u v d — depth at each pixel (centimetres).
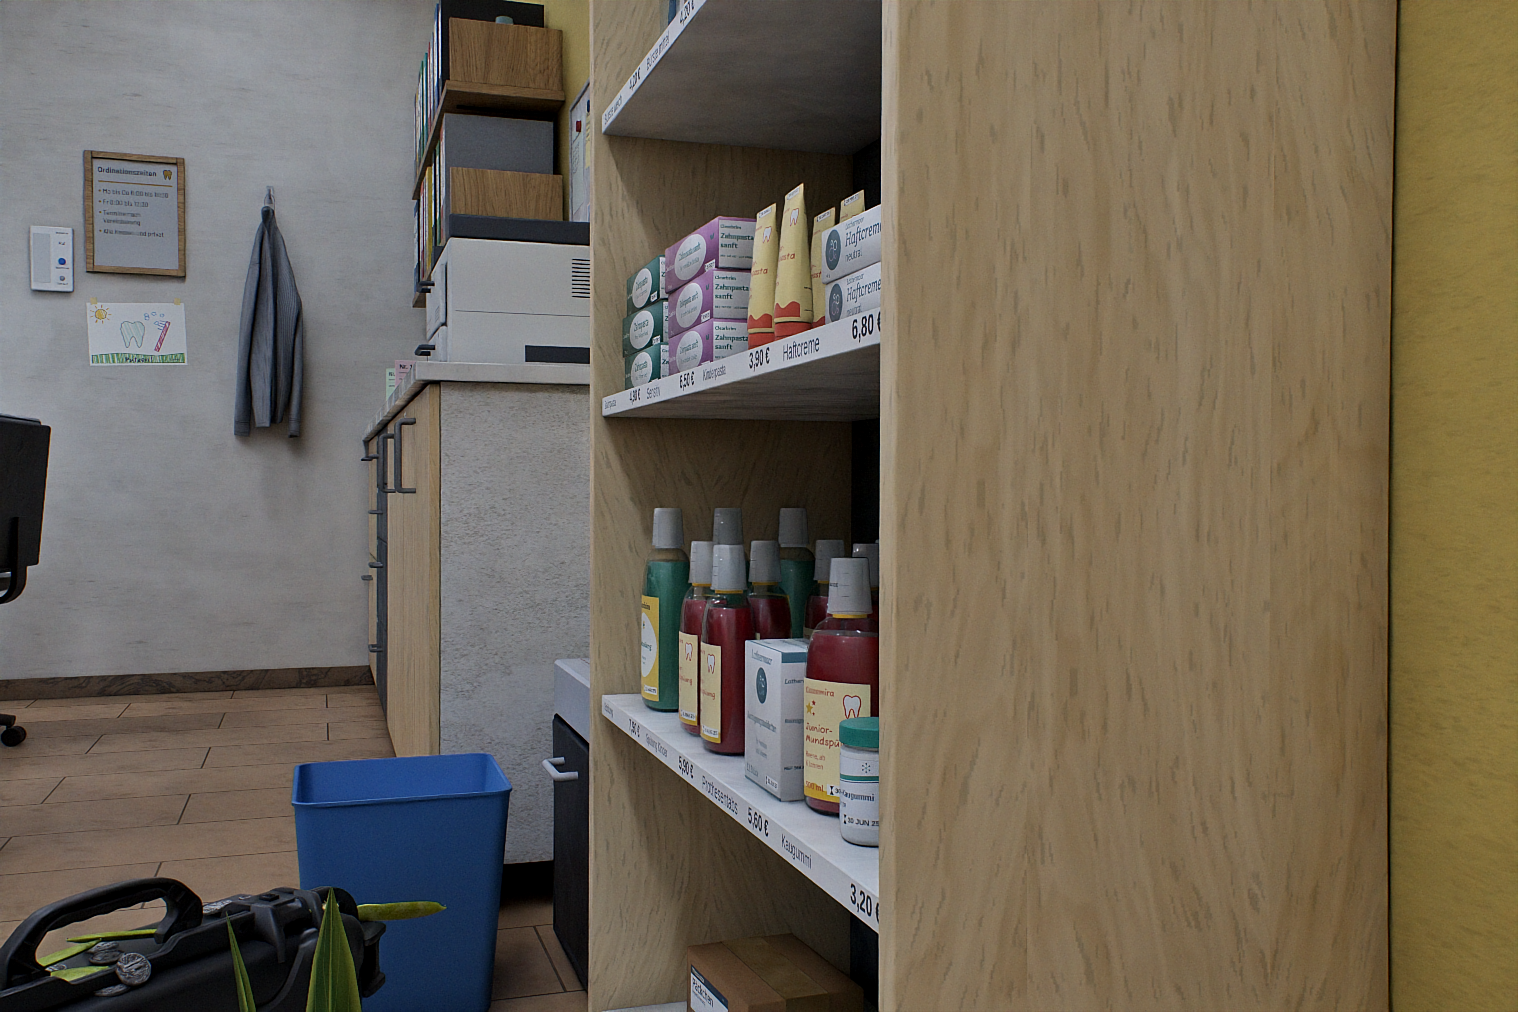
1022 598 76.5
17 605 456.2
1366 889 83.8
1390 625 84.4
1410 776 83.0
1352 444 83.2
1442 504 80.6
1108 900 78.4
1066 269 77.1
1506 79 76.6
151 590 468.2
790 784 102.8
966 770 75.6
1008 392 76.1
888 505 74.8
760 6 114.7
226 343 474.4
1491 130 77.5
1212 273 80.0
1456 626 79.7
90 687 462.1
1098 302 77.8
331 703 446.8
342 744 374.7
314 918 111.2
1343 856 83.3
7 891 239.6
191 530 471.8
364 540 489.0
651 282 141.2
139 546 466.9
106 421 463.4
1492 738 77.4
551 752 227.2
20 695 455.9
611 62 155.9
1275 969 81.9
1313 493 82.4
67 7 458.8
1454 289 79.8
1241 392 80.7
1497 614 77.0
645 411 145.3
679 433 158.8
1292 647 82.0
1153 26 78.6
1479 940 78.4
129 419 465.5
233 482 475.6
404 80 491.5
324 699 455.4
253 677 477.5
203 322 472.2
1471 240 78.7
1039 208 76.5
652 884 158.5
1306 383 82.1
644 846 158.1
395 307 491.3
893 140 74.2
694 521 159.5
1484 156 77.9
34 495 386.0
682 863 159.5
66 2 458.7
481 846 179.4
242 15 475.0
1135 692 78.8
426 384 227.8
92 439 462.2
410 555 265.8
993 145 75.6
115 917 224.4
